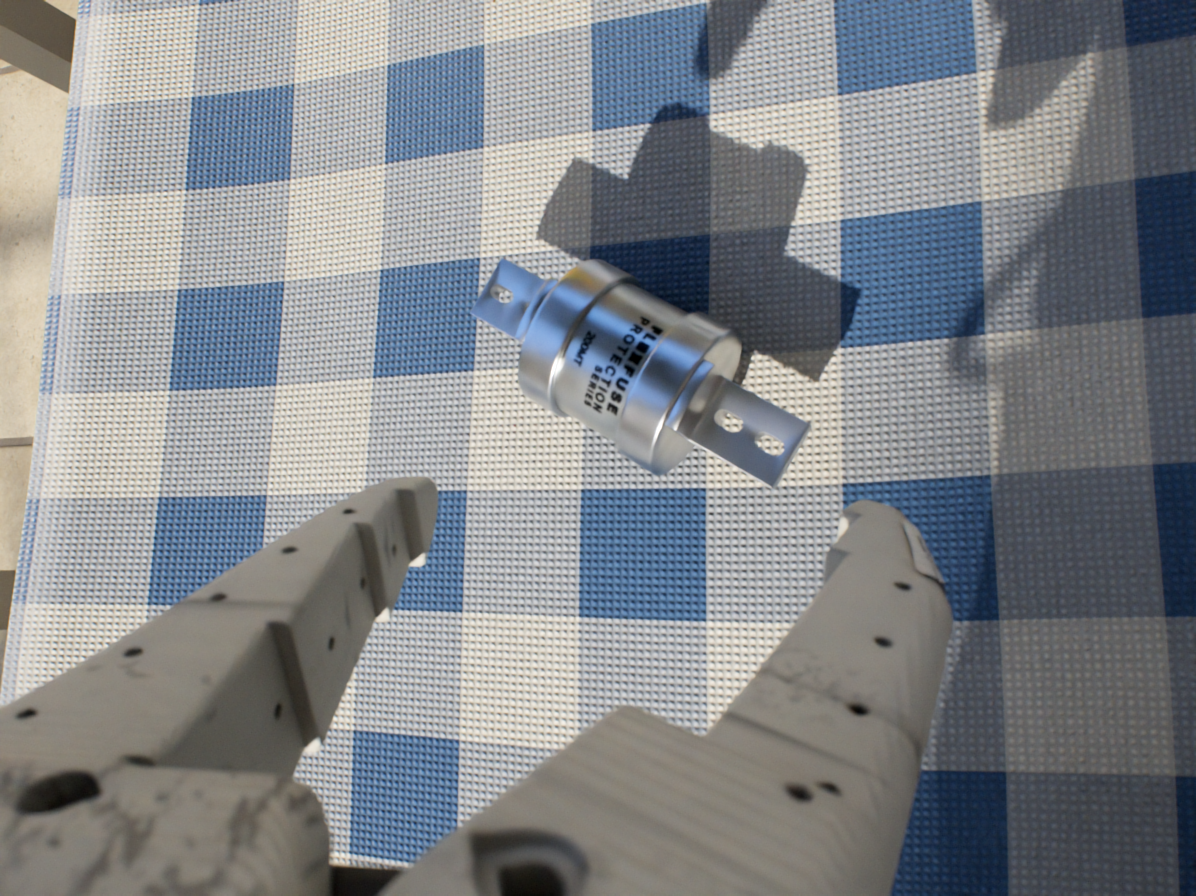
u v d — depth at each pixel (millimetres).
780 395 163
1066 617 143
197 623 82
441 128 194
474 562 178
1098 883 137
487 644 175
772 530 160
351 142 201
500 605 175
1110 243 148
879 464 156
